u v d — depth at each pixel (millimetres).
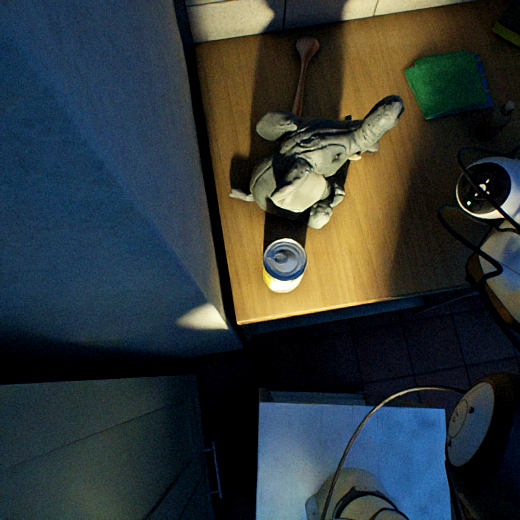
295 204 754
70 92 148
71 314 483
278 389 1673
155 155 311
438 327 1718
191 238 461
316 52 937
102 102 188
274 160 752
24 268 301
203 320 715
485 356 1693
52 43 139
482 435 310
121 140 212
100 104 185
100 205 223
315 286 843
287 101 930
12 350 681
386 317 1729
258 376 1684
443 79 919
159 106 378
